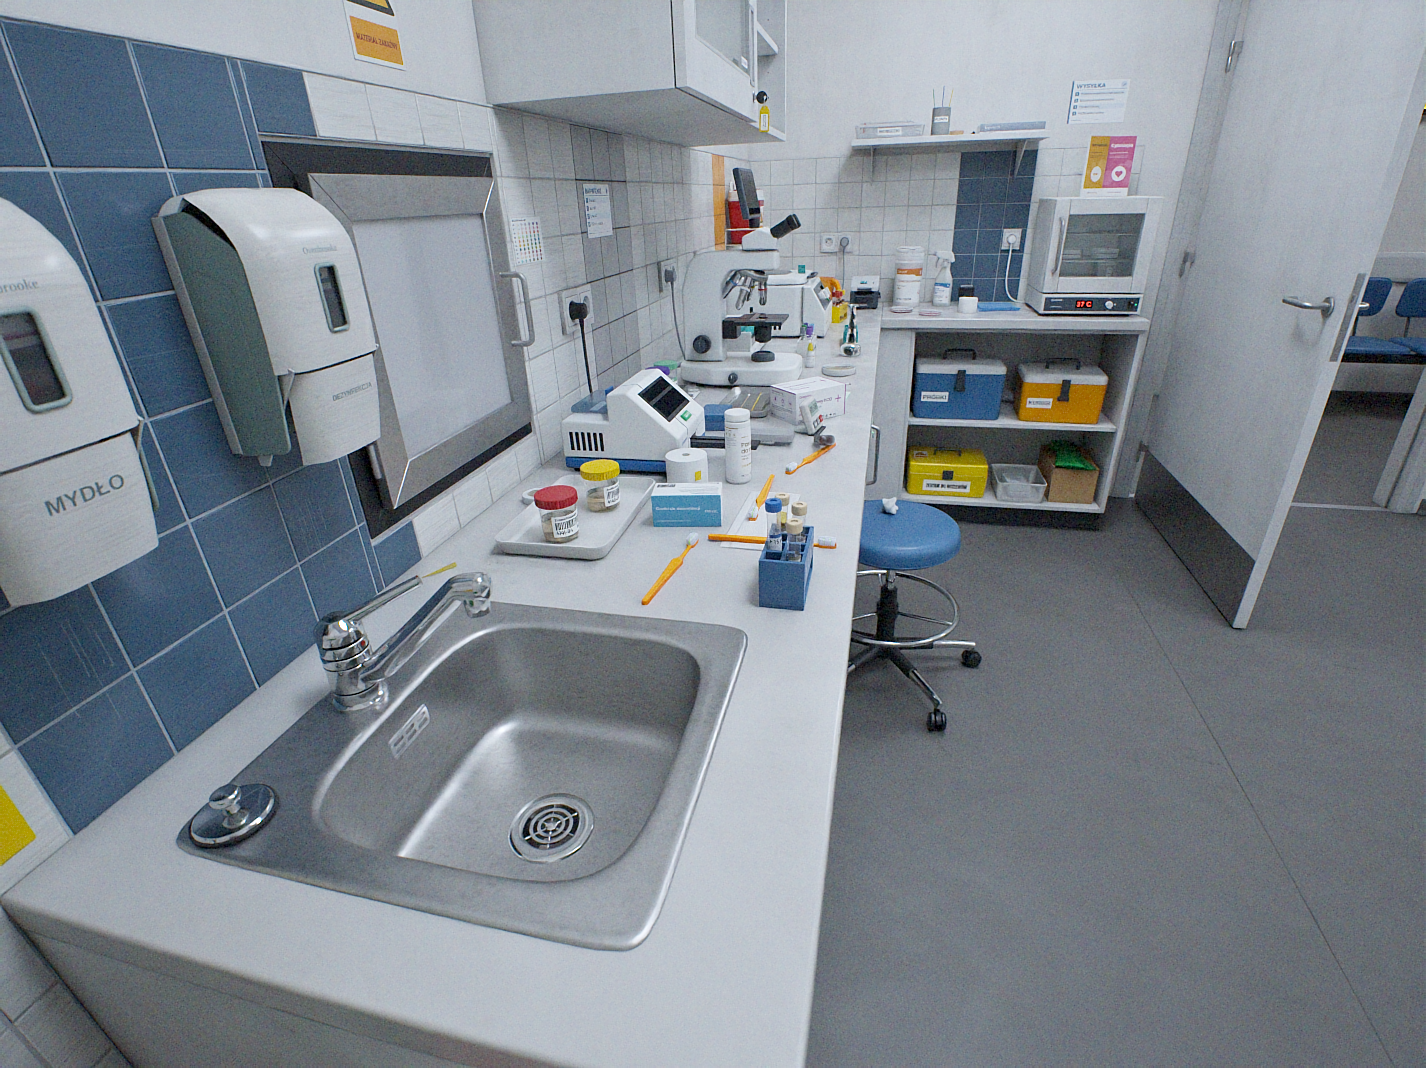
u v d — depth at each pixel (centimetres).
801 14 271.5
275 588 73.8
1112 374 282.7
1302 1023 118.1
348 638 65.5
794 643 76.7
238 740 65.5
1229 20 240.8
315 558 79.0
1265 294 218.6
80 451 44.7
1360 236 173.8
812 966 44.4
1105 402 289.5
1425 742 176.5
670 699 80.1
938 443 334.2
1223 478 239.2
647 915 47.6
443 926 47.6
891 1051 118.3
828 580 88.9
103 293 54.7
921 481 304.8
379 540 89.8
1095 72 258.0
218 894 50.3
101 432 45.9
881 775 176.2
